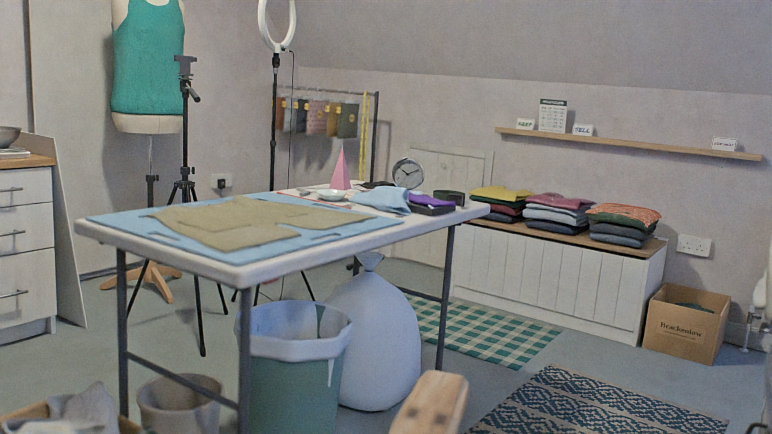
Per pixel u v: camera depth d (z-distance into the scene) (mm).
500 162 3721
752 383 2693
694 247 3158
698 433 2250
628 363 2806
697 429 2279
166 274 3390
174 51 3025
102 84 3220
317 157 4505
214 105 3940
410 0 3480
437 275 3904
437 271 3988
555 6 3072
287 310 2116
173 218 1668
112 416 1547
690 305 3112
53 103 3034
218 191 4088
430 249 4059
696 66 2979
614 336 3057
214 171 4032
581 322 3141
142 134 3458
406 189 2093
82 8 3067
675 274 3258
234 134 4116
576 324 3157
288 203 1973
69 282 2745
